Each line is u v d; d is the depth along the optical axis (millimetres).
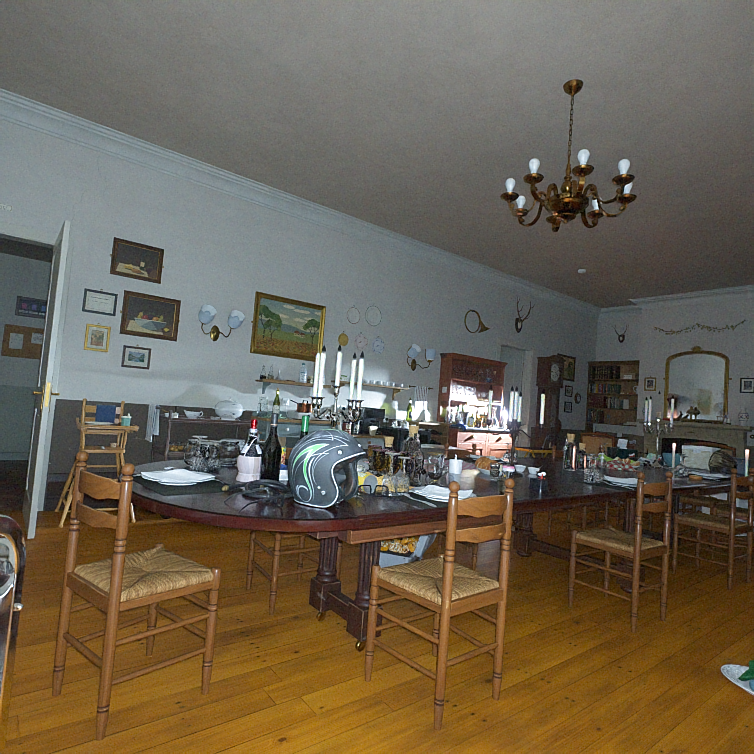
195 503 1574
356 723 1712
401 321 6620
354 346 6142
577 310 9315
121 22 3033
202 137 4339
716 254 6193
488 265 7418
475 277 7526
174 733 1589
